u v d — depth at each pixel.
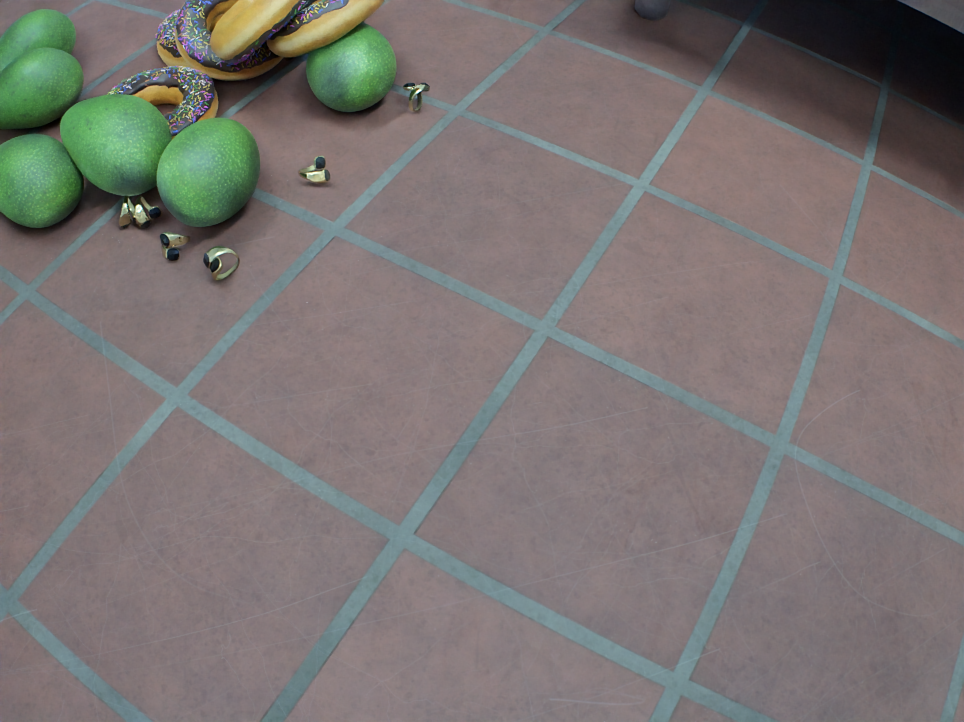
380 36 0.561
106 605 0.357
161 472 0.405
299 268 0.495
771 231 0.541
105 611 0.355
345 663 0.353
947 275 0.532
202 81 0.562
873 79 0.693
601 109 0.612
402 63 0.637
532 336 0.472
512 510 0.406
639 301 0.494
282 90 0.609
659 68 0.657
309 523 0.394
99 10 0.701
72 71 0.550
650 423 0.441
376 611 0.369
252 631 0.358
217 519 0.392
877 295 0.512
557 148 0.578
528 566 0.388
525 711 0.344
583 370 0.460
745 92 0.647
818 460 0.431
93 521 0.384
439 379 0.451
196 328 0.463
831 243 0.539
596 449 0.429
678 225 0.537
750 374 0.465
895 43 0.752
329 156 0.560
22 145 0.467
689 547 0.397
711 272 0.513
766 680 0.354
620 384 0.456
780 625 0.372
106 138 0.461
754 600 0.380
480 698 0.347
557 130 0.591
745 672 0.357
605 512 0.407
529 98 0.615
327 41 0.532
